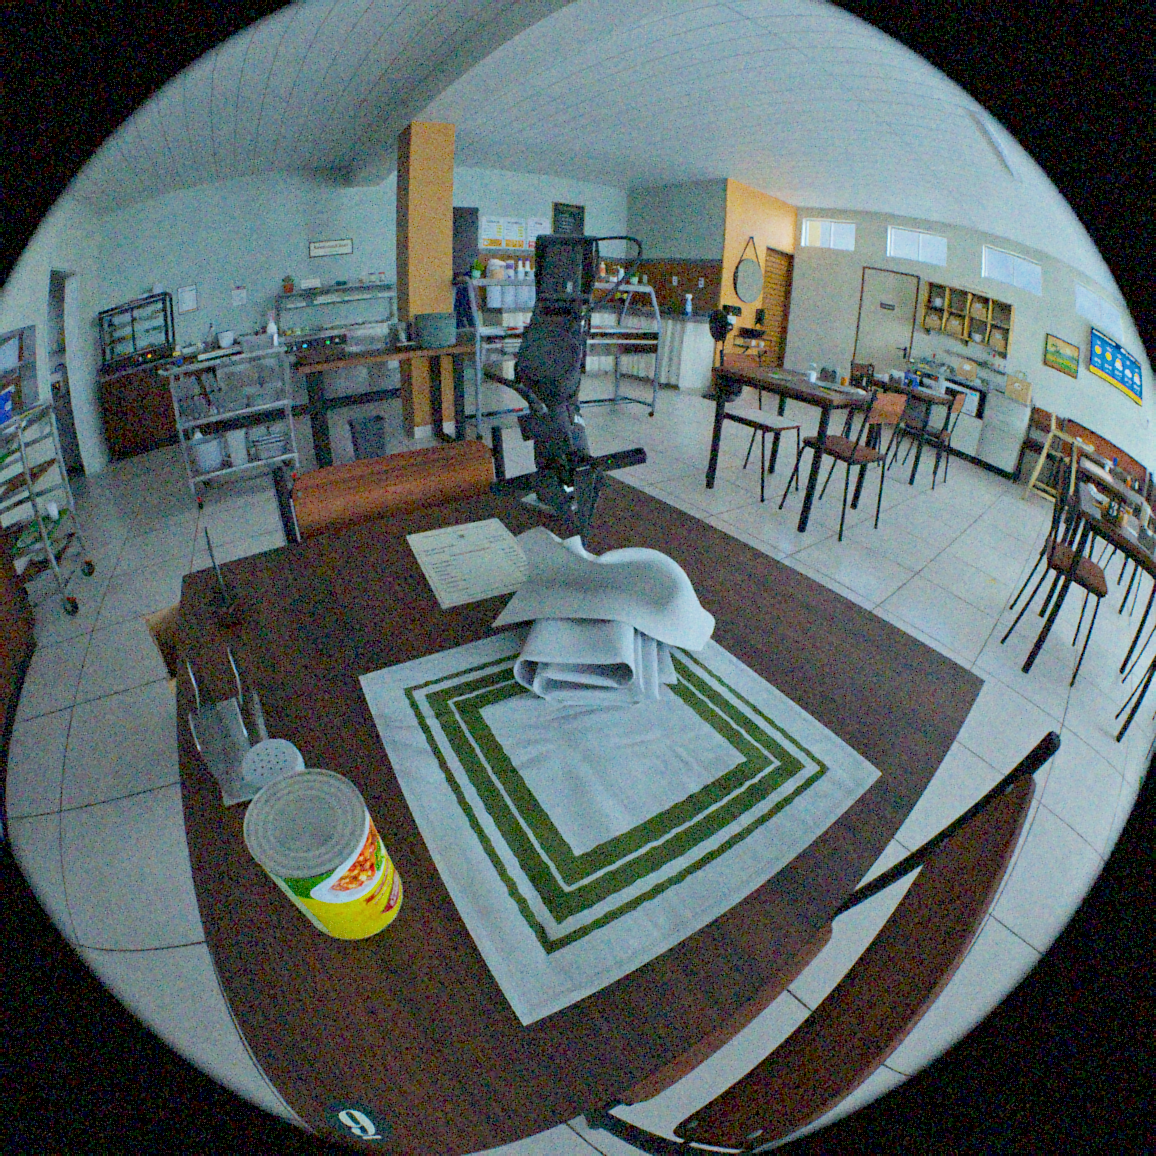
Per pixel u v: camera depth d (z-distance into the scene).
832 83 1.758
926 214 3.900
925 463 4.130
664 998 0.234
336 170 4.189
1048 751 0.273
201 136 2.160
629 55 2.013
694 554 0.736
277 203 4.035
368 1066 0.177
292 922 0.259
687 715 0.458
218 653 0.499
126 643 1.552
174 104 1.324
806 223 5.637
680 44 1.764
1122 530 1.035
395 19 1.366
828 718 0.447
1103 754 1.005
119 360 3.441
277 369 4.386
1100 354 2.670
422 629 0.564
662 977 0.247
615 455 0.540
